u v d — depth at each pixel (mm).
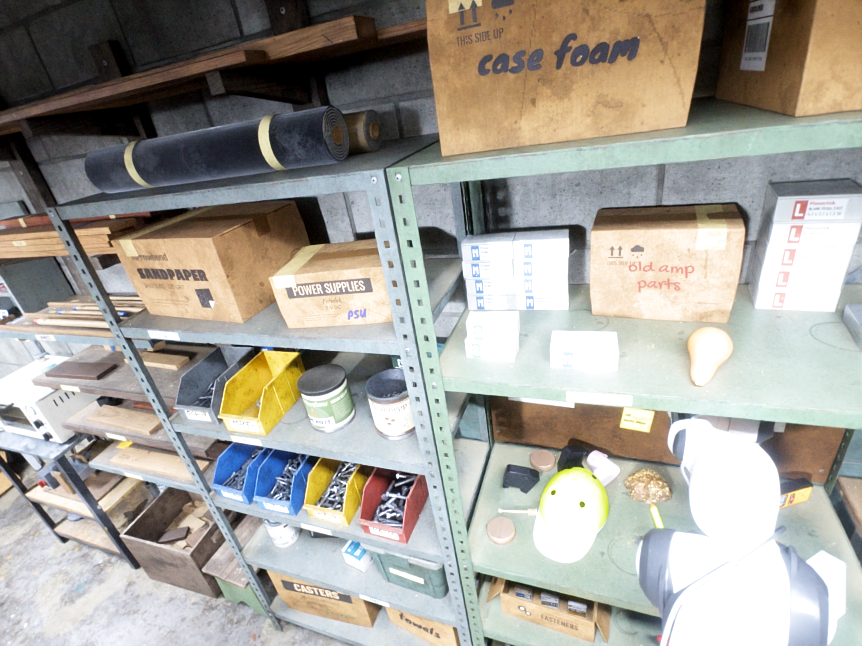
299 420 1277
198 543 1979
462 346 988
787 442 1172
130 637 1992
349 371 1463
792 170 905
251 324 1081
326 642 1840
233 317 1097
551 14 595
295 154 865
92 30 1317
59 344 2303
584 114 642
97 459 2022
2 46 1468
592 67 611
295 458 1613
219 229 1051
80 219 1507
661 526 1160
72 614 2136
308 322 1004
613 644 1237
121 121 1337
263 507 1442
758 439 825
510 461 1461
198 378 1415
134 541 2061
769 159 910
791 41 552
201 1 1161
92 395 2085
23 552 2524
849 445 1089
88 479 2348
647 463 1363
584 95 631
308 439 1198
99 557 2408
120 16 1265
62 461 1962
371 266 916
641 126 627
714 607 517
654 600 600
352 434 1187
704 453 688
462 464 1483
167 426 1376
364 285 932
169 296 1171
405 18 1016
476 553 1198
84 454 2319
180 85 1028
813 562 926
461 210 1181
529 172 647
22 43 1433
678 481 1289
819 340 806
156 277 1153
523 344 955
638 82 603
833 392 691
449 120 698
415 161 735
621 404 782
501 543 1204
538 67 630
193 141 933
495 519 1255
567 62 618
